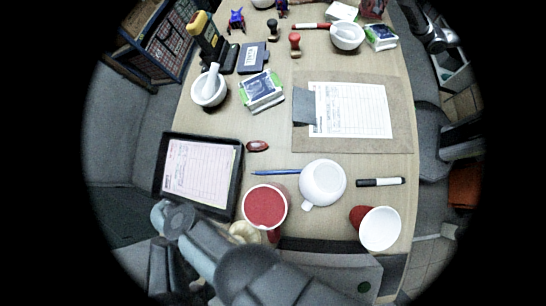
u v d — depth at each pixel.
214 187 0.368
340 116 0.375
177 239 0.053
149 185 1.247
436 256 0.862
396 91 0.374
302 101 0.372
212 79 0.371
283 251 0.250
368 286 0.175
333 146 0.363
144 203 0.867
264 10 0.486
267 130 0.390
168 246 0.066
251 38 0.459
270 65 0.428
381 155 0.351
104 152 0.957
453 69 1.046
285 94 0.405
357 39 0.394
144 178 1.267
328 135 0.369
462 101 0.969
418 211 0.985
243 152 0.385
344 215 0.333
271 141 0.383
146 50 0.939
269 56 0.435
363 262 0.209
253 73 0.428
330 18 0.430
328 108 0.382
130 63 1.104
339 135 0.366
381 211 0.267
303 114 0.367
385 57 0.402
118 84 1.026
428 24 0.320
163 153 0.393
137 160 1.316
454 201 0.869
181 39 1.311
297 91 0.373
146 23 0.833
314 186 0.285
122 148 1.170
